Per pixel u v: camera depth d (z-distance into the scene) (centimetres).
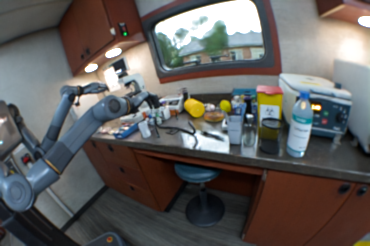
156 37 96.6
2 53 55.8
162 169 117.3
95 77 151.7
